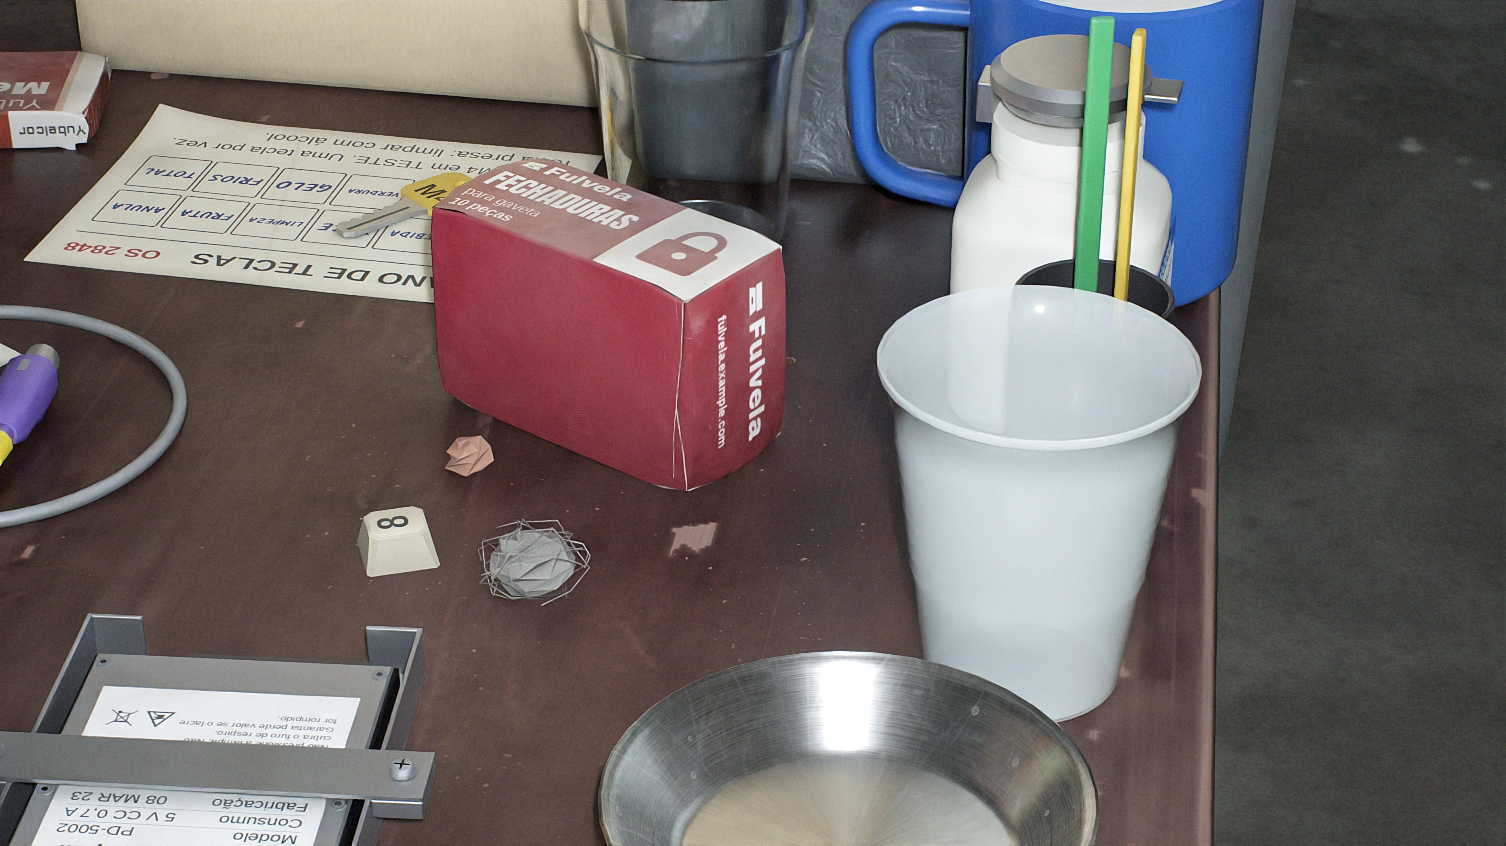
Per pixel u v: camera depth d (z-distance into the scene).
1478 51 2.378
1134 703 0.654
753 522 0.720
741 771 0.608
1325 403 1.873
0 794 0.608
